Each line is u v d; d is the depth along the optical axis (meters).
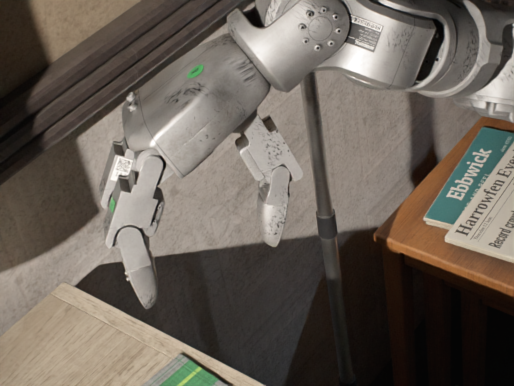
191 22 1.011
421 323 1.724
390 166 1.470
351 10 0.594
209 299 1.215
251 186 1.211
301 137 1.264
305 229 1.338
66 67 0.903
